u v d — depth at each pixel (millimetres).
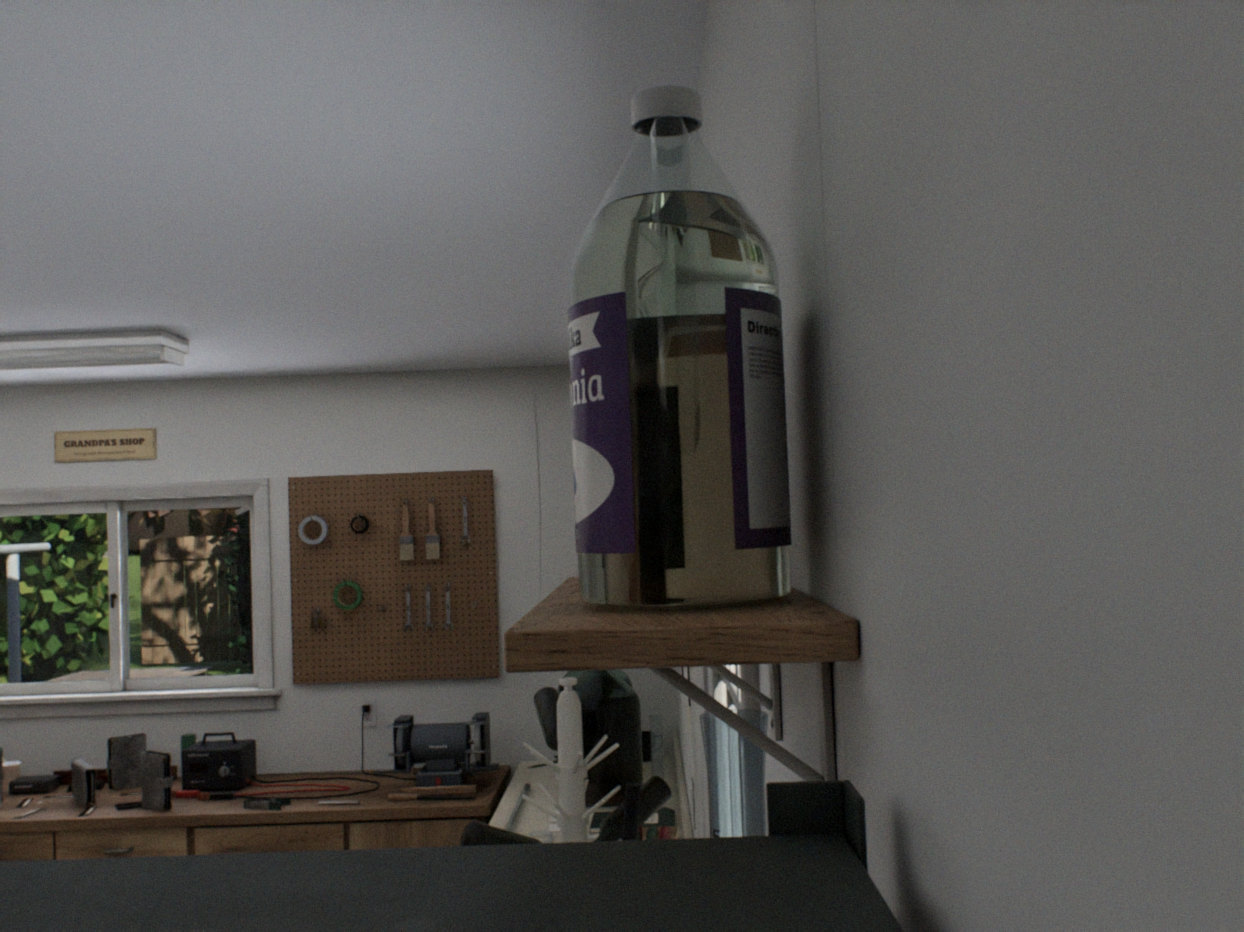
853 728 574
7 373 4387
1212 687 205
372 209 2281
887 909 392
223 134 1814
